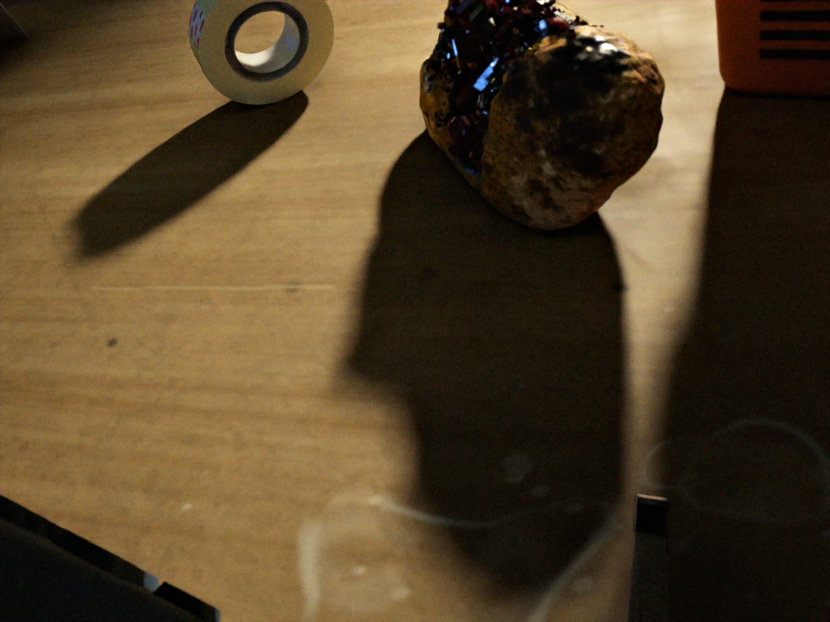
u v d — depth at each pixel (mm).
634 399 219
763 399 209
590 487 205
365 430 237
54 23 529
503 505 208
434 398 238
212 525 229
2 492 259
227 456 244
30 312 321
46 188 385
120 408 271
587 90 235
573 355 234
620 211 269
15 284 337
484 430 225
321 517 221
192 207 340
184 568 222
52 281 331
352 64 385
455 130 293
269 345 271
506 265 266
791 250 239
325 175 329
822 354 213
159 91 421
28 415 281
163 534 231
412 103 348
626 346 231
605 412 219
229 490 235
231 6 356
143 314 301
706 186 266
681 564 186
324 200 318
